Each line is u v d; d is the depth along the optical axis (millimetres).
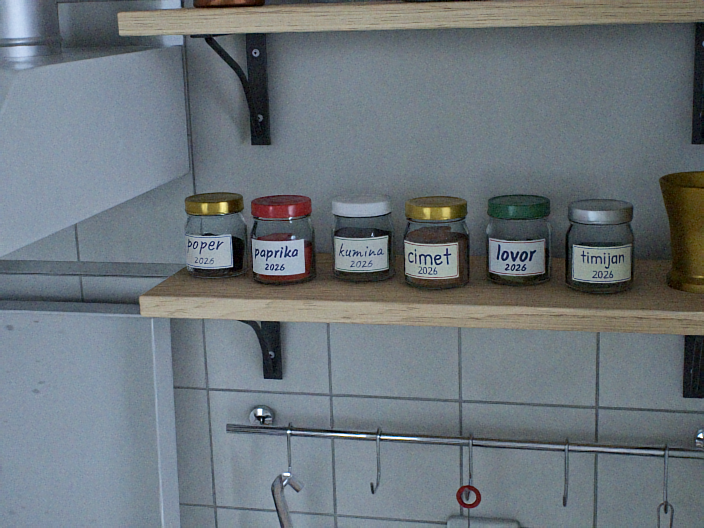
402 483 1349
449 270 1115
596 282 1082
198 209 1178
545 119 1220
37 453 1393
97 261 1370
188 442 1399
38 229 972
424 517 1353
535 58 1208
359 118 1264
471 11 1003
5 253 921
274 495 1318
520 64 1213
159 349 1297
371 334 1315
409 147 1259
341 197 1181
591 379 1270
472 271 1190
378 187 1277
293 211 1142
